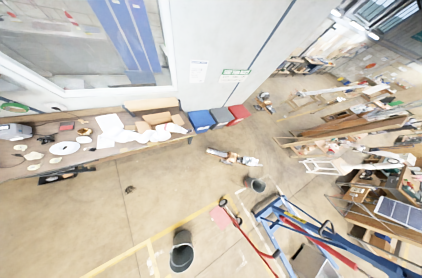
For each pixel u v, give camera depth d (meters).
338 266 1.579
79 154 0.941
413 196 1.805
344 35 4.511
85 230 1.259
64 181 1.424
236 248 1.525
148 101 1.079
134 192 1.551
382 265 0.764
